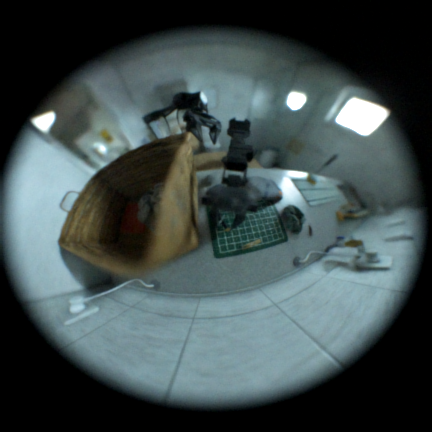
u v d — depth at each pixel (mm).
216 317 105
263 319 76
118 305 89
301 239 245
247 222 287
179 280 222
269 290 164
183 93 90
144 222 204
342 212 265
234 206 88
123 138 617
